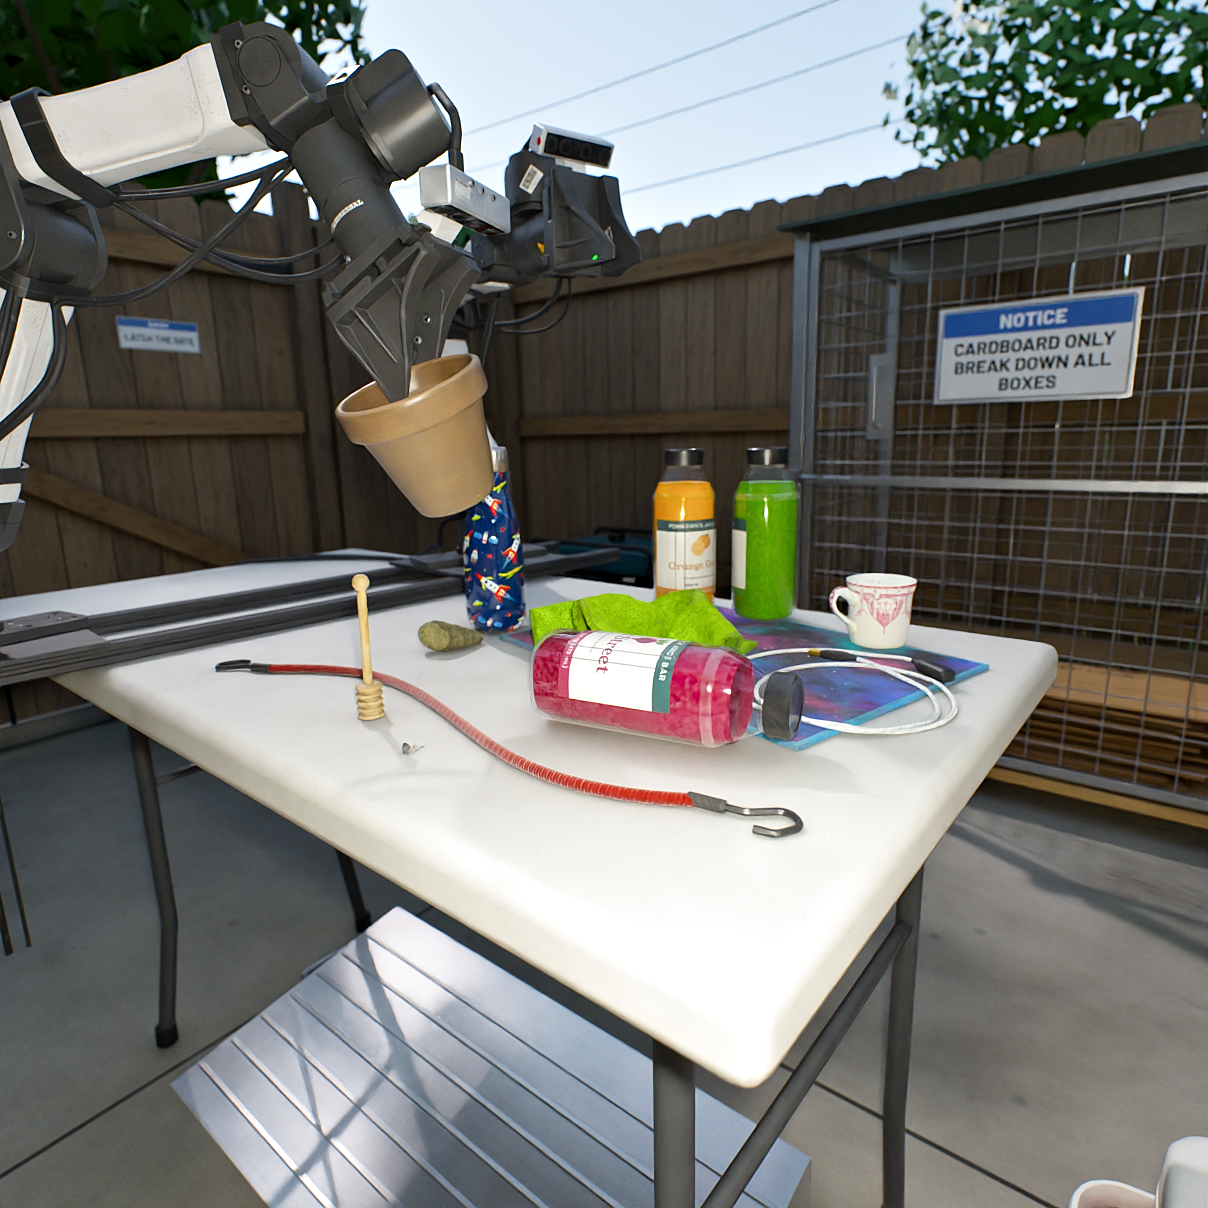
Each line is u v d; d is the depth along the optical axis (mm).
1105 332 1601
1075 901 1526
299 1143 1026
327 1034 1187
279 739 536
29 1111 1099
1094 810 1883
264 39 539
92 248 646
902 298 2562
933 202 1756
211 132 571
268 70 543
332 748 519
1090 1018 1225
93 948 1453
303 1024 1211
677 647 504
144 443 2621
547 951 345
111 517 2528
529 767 467
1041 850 1712
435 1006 1209
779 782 453
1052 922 1463
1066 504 2503
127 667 719
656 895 345
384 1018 1201
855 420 2840
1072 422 2321
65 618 766
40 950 1451
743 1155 531
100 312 2468
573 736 530
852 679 624
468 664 703
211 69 552
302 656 742
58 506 2437
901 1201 875
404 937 1361
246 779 527
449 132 568
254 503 2943
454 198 521
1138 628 2410
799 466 2077
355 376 3278
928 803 433
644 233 3294
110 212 2459
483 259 924
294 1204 953
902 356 2733
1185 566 2338
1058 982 1306
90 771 2244
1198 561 2316
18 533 2362
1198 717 1698
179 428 2663
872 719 548
